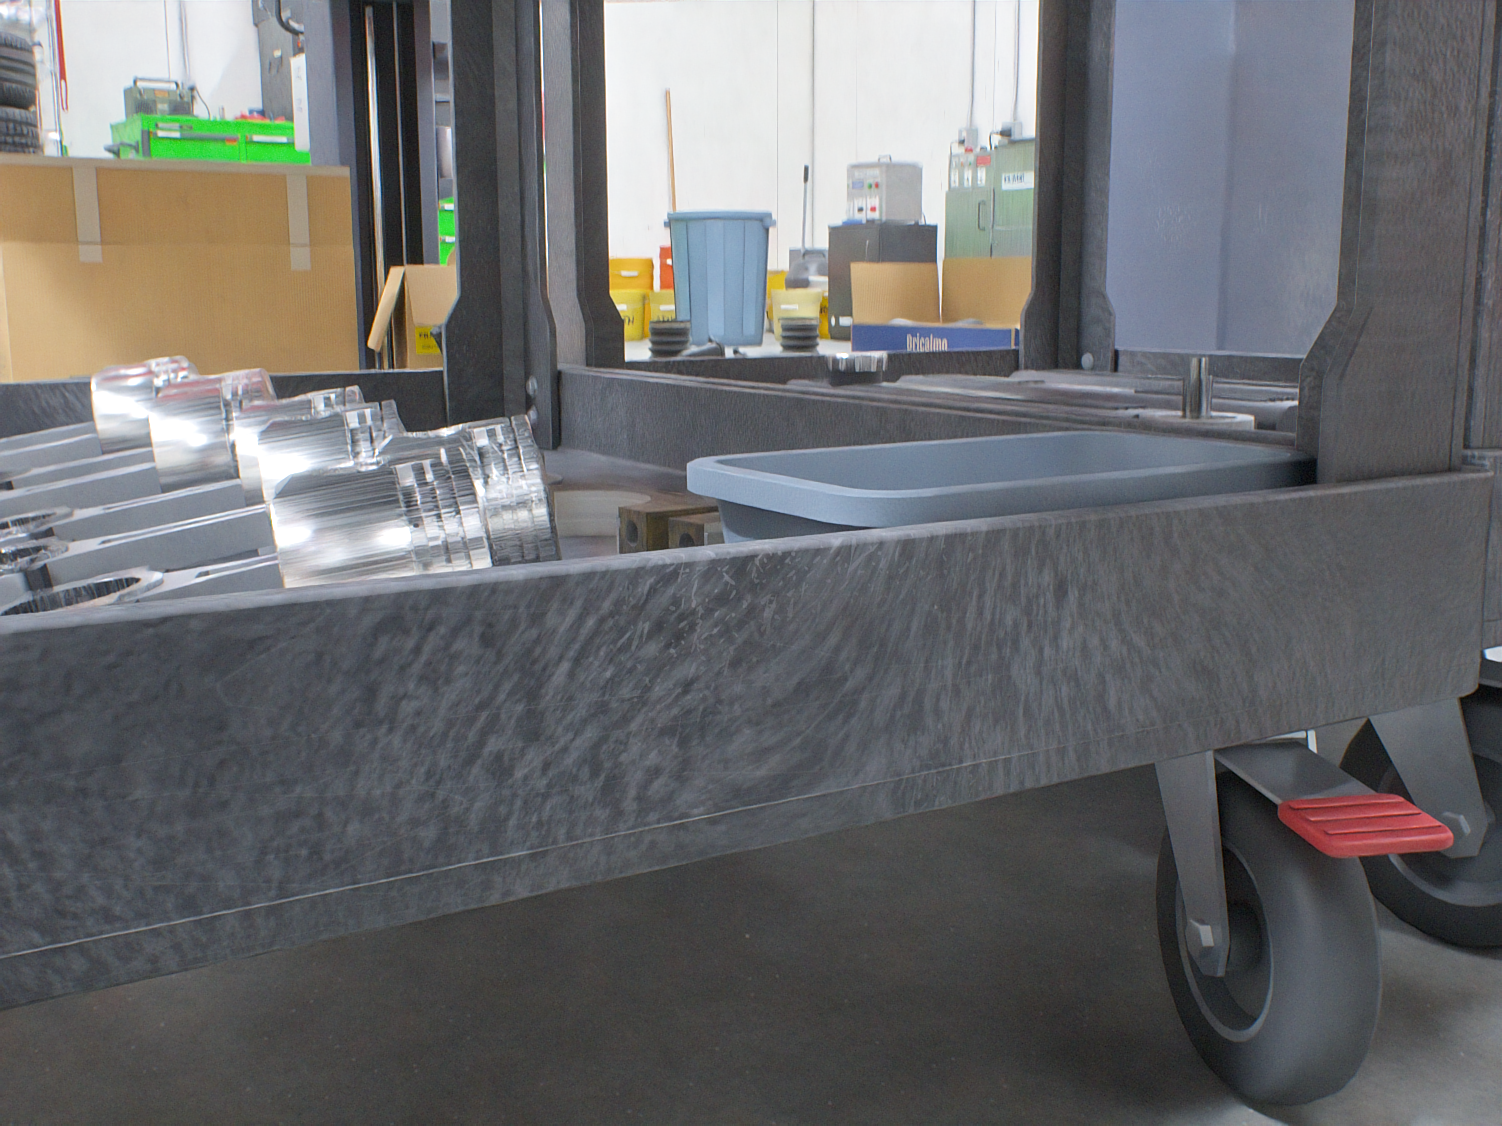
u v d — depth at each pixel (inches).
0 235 136.11
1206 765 23.70
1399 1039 26.00
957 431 33.50
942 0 348.90
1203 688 20.42
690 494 33.47
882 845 35.05
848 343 325.95
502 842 15.56
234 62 313.21
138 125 281.61
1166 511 19.60
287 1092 24.42
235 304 147.94
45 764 13.26
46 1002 27.51
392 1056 25.55
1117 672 19.58
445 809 15.20
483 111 50.72
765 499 20.86
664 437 44.85
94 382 41.27
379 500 17.38
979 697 18.48
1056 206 66.41
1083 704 19.36
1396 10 21.11
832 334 337.93
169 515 28.73
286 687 14.22
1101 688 19.48
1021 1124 23.42
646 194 368.93
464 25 49.99
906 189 326.77
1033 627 18.75
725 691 16.64
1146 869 33.56
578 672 15.72
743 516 22.16
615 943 29.89
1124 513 19.26
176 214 143.87
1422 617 22.55
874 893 32.30
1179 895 25.42
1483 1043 25.86
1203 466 22.00
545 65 53.38
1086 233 66.31
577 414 49.75
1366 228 21.70
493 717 15.31
